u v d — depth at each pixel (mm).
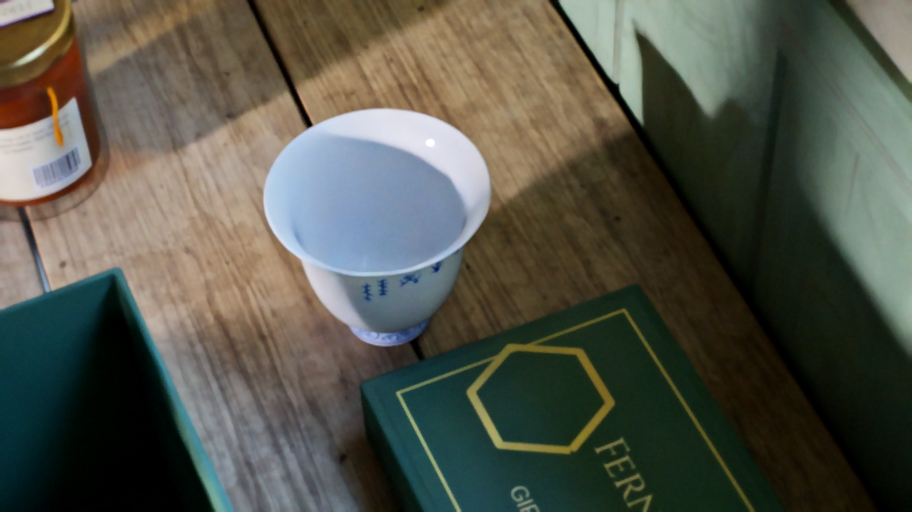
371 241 678
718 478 585
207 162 735
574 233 701
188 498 583
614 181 719
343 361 664
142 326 531
